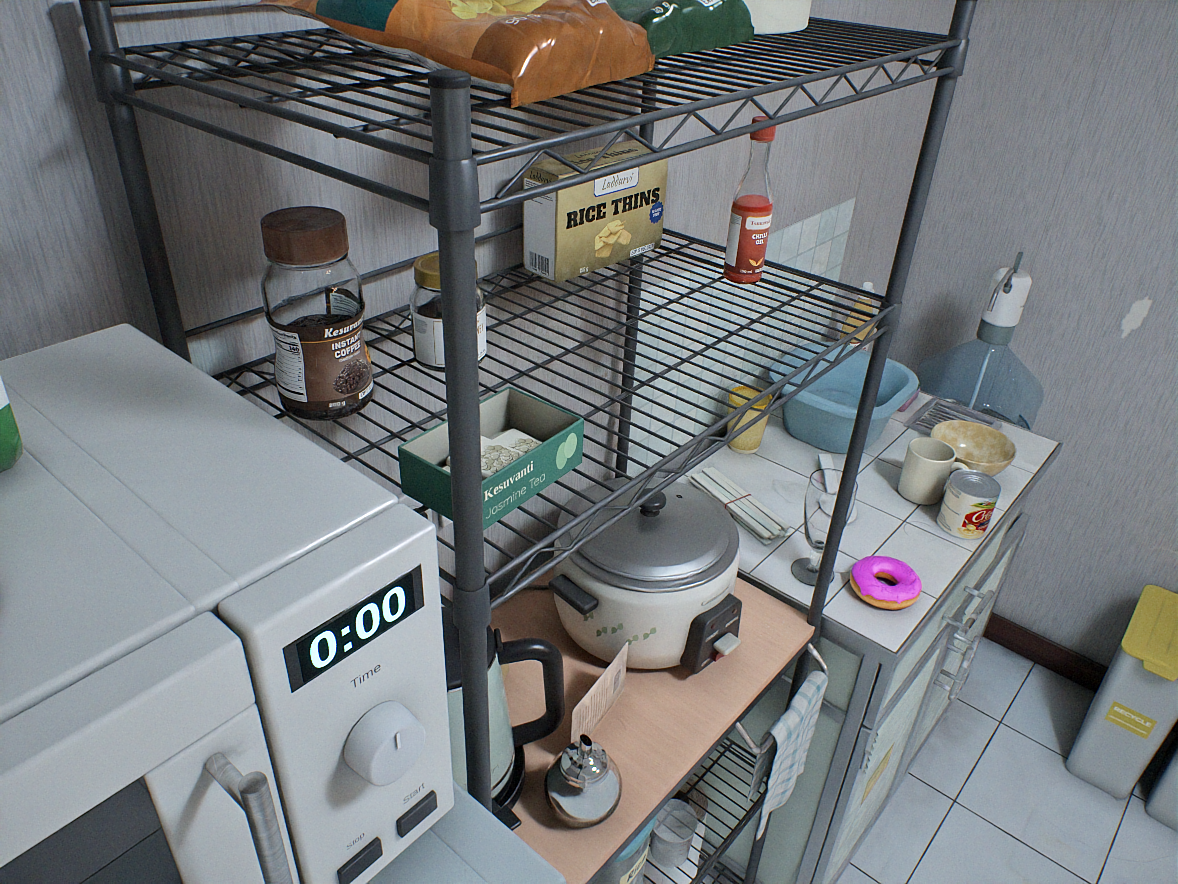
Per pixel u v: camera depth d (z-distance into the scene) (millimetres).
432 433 667
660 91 589
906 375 1704
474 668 618
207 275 790
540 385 1232
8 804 331
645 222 1086
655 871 1595
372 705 480
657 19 668
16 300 678
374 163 880
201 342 811
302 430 940
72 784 350
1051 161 1876
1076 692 2275
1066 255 1929
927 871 1843
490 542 621
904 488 1553
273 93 541
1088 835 1929
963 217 2041
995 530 1493
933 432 1640
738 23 713
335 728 463
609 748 1089
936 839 1906
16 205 653
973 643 1620
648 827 1186
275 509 464
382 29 540
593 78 562
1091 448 2054
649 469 706
